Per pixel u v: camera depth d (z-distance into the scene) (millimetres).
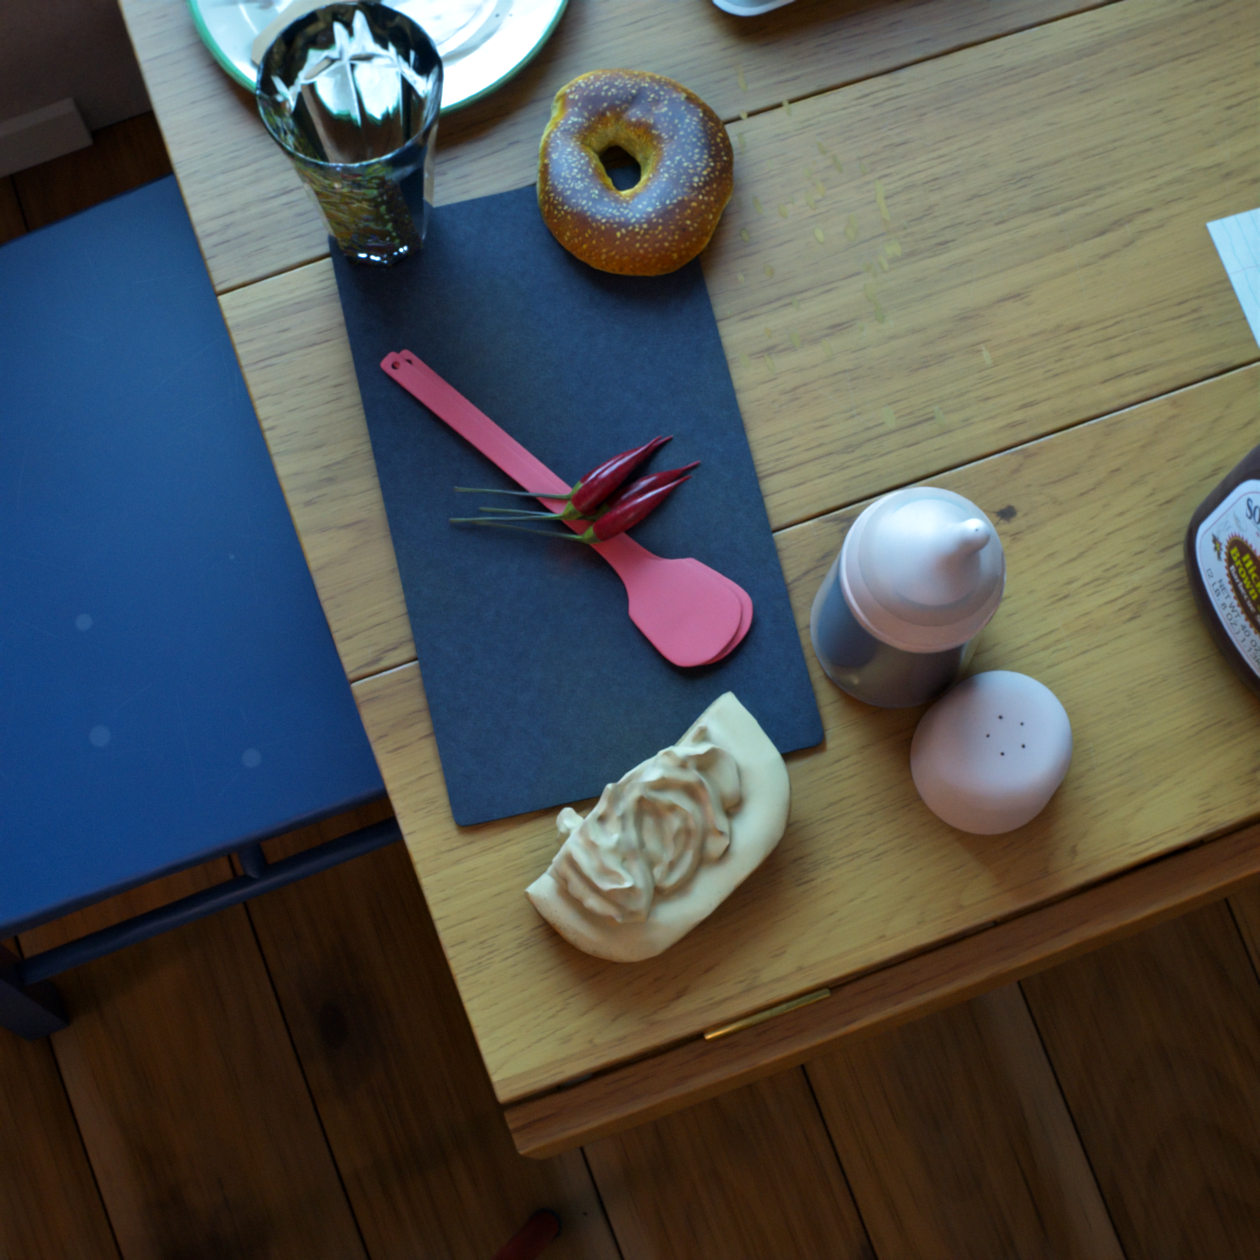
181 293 1374
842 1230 1690
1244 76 1092
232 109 1082
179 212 1387
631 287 1058
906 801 1007
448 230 1064
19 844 1295
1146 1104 1713
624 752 1007
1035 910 1020
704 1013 984
